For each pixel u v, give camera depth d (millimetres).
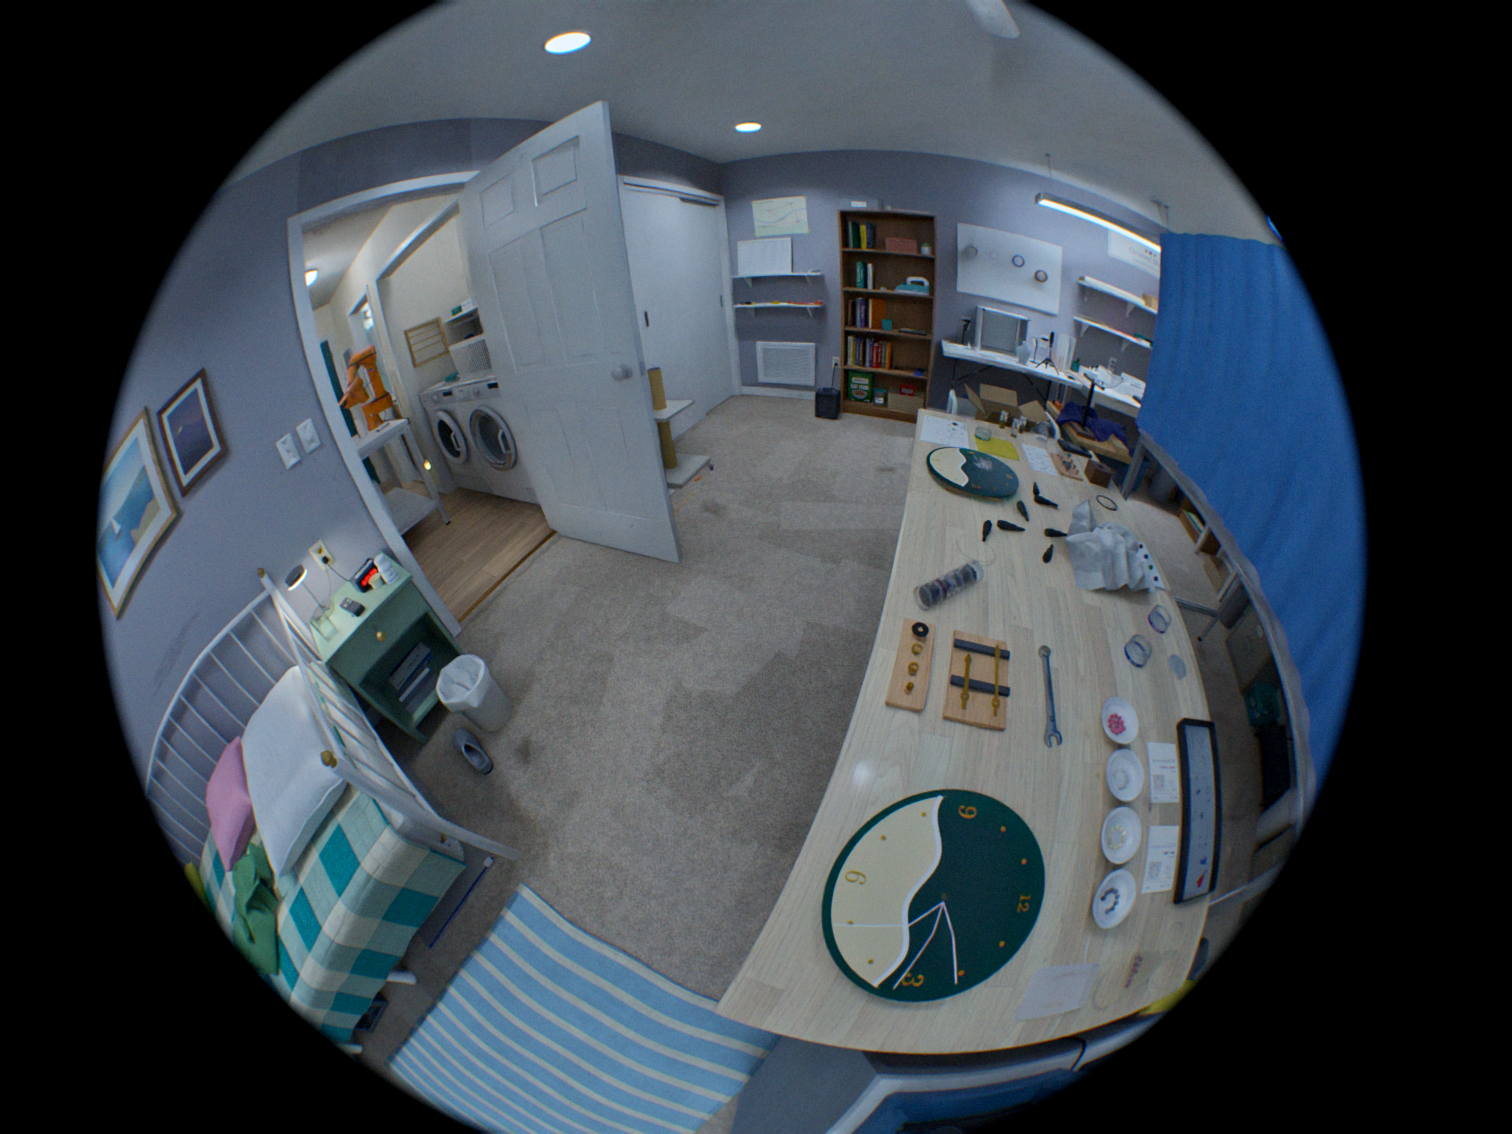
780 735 1186
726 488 2385
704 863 880
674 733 1220
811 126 1467
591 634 1580
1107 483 796
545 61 432
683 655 1470
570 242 1008
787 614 1584
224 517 497
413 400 2306
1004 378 2607
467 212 977
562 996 504
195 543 371
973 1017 127
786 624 1544
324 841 397
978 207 1774
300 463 783
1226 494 391
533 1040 339
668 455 2522
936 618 557
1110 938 123
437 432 2471
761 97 1072
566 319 1232
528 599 1773
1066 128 498
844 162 1963
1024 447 1000
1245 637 717
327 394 804
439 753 1127
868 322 2855
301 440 761
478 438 2254
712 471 2572
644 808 1019
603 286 1096
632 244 1961
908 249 2136
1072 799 297
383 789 491
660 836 948
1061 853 250
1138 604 492
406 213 1128
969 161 1511
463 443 2390
